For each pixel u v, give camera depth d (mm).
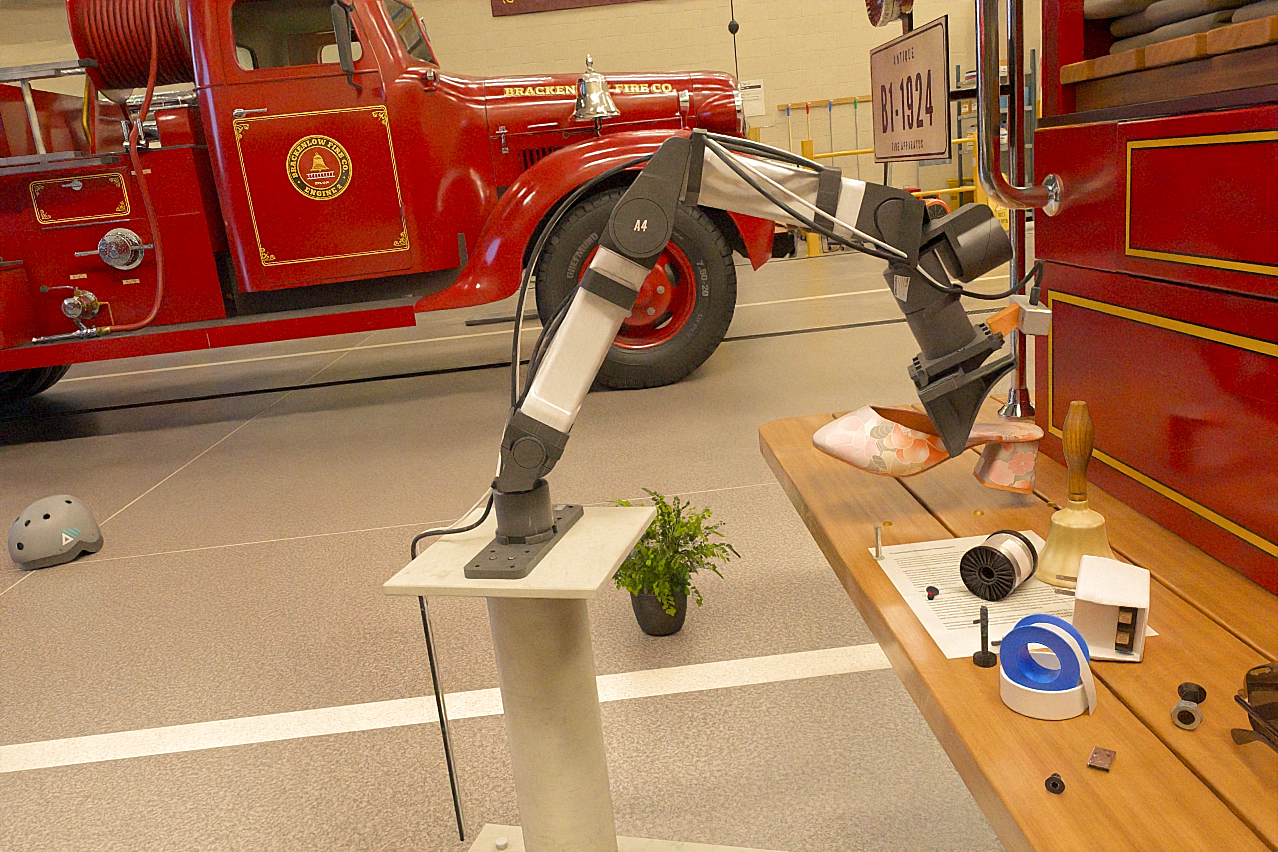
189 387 6112
